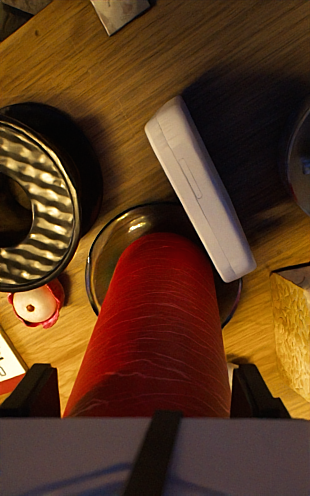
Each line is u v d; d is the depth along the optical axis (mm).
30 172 238
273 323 372
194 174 183
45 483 70
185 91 289
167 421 87
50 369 156
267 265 347
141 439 83
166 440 79
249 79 285
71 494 67
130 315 217
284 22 270
